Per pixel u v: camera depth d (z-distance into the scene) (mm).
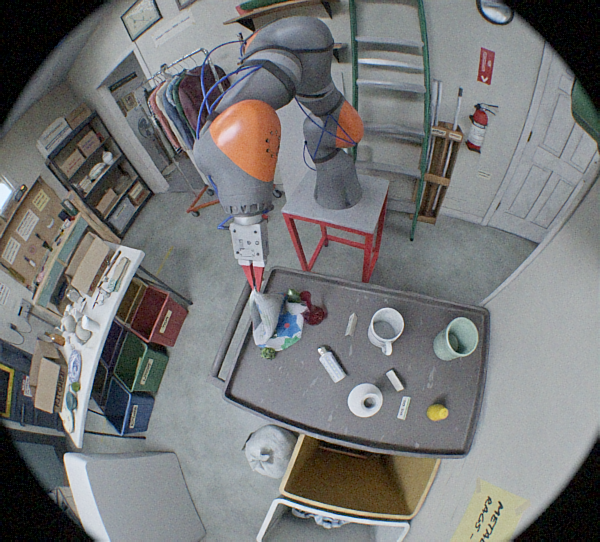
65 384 798
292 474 584
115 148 2117
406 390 504
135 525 390
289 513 624
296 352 613
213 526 819
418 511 392
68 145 1448
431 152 1285
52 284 1440
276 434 1005
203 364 1530
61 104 1001
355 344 594
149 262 2195
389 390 515
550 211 1069
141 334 1422
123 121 1739
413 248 1686
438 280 1517
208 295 1820
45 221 1451
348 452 1020
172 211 2567
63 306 1645
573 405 113
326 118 620
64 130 1120
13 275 1003
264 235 426
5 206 742
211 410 1346
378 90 1075
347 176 883
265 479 1051
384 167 1344
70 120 1135
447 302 566
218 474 1085
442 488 372
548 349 235
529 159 887
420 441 424
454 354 430
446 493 336
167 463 1019
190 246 2156
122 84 1777
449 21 433
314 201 1055
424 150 1110
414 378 514
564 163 667
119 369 1311
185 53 971
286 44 337
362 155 1608
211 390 1422
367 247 1021
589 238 146
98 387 1333
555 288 250
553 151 686
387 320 590
